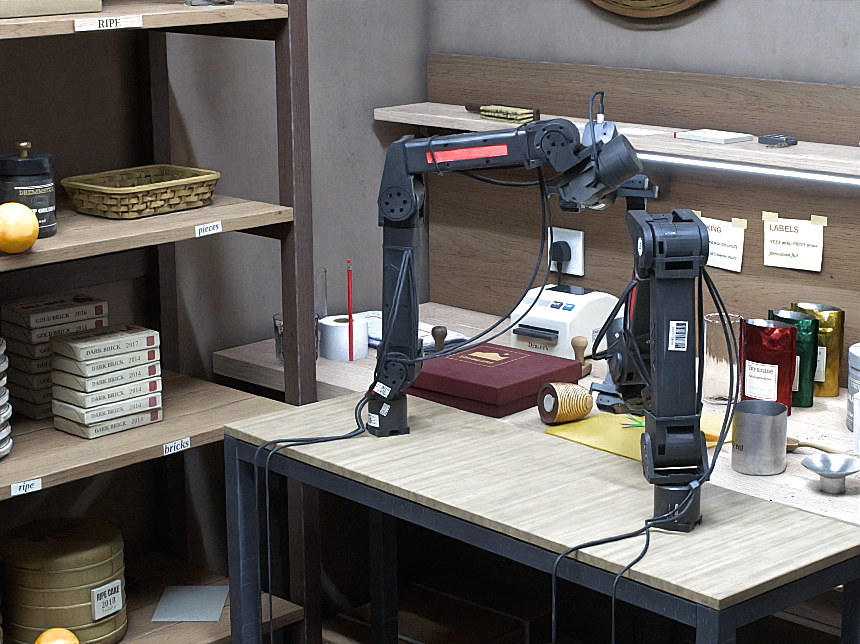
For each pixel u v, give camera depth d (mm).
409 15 3767
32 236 2680
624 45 3458
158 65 3284
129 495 3447
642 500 2562
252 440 2888
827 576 2357
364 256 3782
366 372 3353
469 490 2611
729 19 3283
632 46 3445
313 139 3634
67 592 2988
